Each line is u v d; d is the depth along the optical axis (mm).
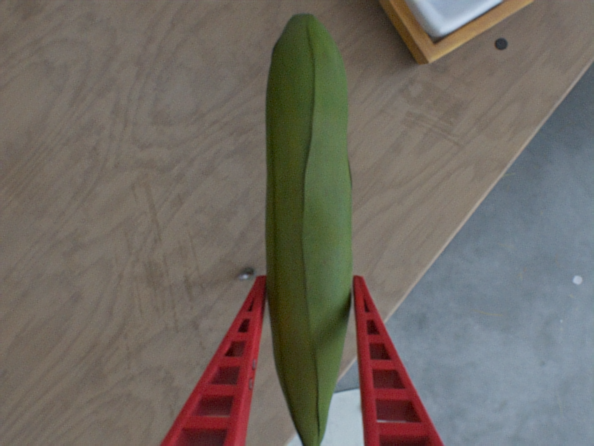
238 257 236
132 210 238
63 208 239
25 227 239
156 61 243
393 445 112
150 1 246
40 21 246
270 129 154
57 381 233
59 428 232
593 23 241
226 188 238
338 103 151
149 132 241
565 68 240
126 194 239
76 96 243
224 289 235
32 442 232
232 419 114
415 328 1098
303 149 147
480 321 1097
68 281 237
